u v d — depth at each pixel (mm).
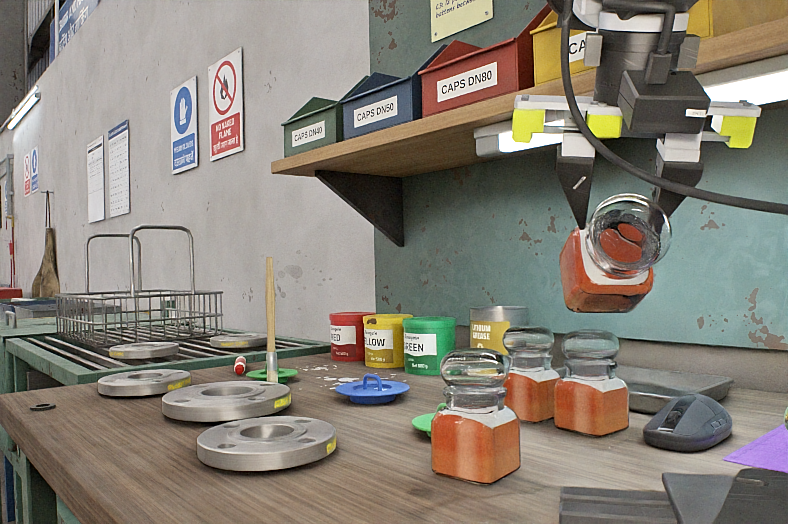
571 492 347
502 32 1048
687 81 363
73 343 1535
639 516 311
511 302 1046
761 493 295
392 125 900
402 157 1019
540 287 1000
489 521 415
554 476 499
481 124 789
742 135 421
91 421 716
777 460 512
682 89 354
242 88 1912
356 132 966
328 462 550
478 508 438
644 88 357
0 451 2709
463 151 977
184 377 887
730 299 775
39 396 866
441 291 1173
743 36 527
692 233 811
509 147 775
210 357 1156
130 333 1592
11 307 2622
